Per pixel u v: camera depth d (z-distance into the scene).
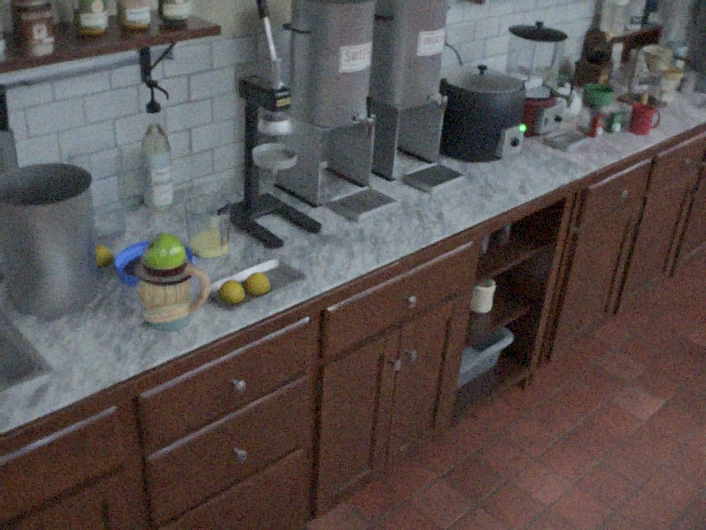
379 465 2.344
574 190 2.439
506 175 2.439
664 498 2.517
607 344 3.263
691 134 2.940
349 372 2.052
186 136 2.171
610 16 3.306
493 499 2.484
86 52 1.623
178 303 1.612
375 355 2.088
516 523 2.401
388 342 2.106
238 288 1.735
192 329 1.646
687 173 3.186
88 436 1.507
